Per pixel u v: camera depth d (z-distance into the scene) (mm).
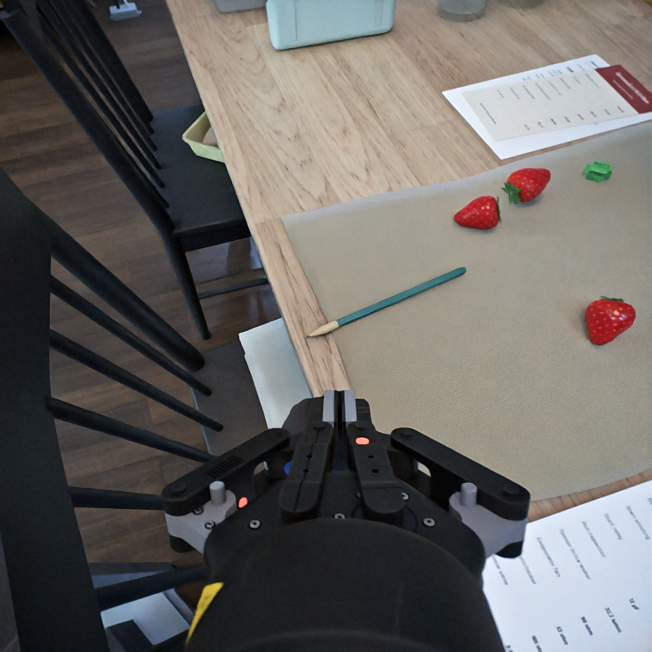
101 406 1167
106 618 803
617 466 324
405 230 445
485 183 472
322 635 79
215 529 141
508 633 277
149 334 579
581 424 341
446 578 97
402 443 182
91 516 1032
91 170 1630
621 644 271
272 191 486
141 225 1482
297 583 90
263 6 687
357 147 515
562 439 336
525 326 386
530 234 435
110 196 1557
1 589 194
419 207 460
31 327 323
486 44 607
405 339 384
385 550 98
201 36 652
